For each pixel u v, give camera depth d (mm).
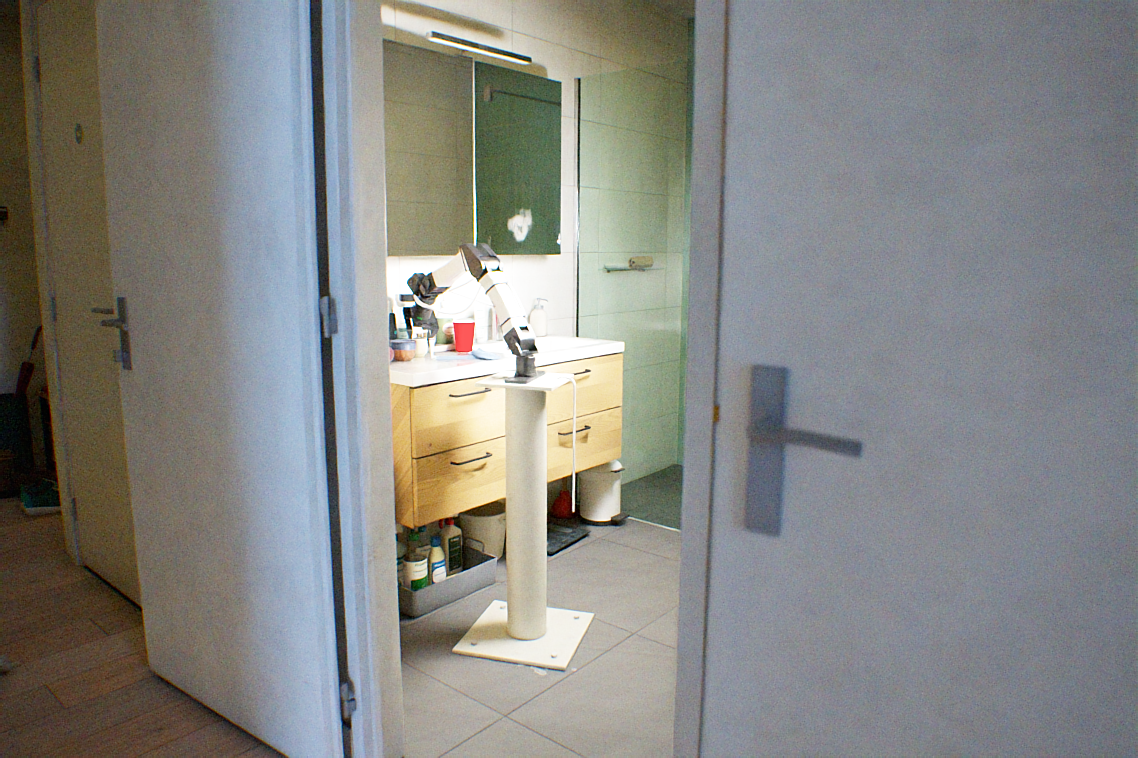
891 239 787
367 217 1652
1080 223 690
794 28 813
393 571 1811
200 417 1880
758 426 831
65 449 2935
